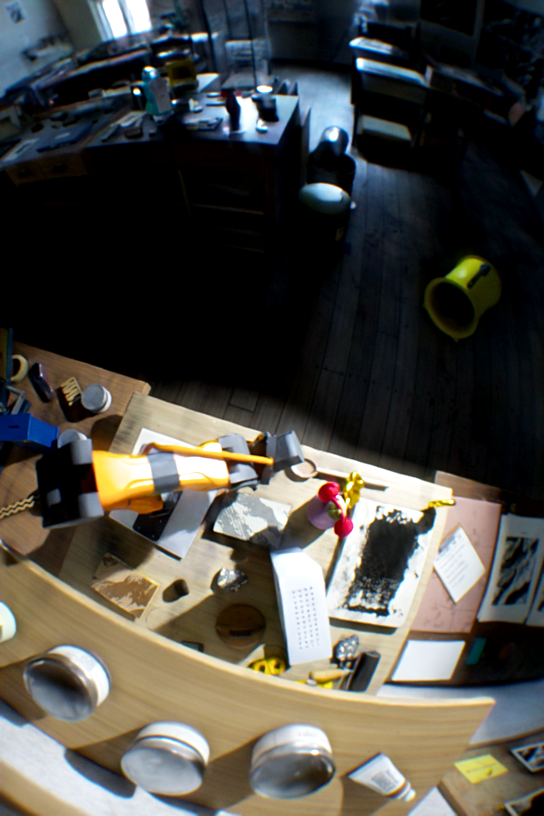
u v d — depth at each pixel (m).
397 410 1.501
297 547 0.629
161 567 0.680
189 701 0.259
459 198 1.964
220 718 0.244
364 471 0.672
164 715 0.254
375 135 2.204
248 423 1.642
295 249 2.002
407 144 2.107
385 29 1.894
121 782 0.200
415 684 0.591
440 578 0.692
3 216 2.514
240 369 1.760
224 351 1.816
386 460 1.425
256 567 0.643
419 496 0.619
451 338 1.566
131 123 1.488
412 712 0.191
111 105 1.604
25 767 0.167
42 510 0.364
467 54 1.938
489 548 0.677
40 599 0.335
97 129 1.558
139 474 0.372
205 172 1.777
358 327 1.714
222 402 1.709
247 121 1.270
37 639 0.313
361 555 0.587
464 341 1.540
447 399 1.453
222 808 0.168
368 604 0.540
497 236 1.753
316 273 1.901
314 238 1.720
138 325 1.996
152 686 0.273
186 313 1.960
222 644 0.585
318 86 3.175
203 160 1.386
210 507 0.714
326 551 0.625
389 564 0.563
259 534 0.650
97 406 0.920
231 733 0.232
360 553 0.589
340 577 0.579
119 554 0.707
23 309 2.288
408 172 2.166
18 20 2.832
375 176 2.189
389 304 1.728
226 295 1.956
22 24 2.974
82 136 1.543
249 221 1.939
